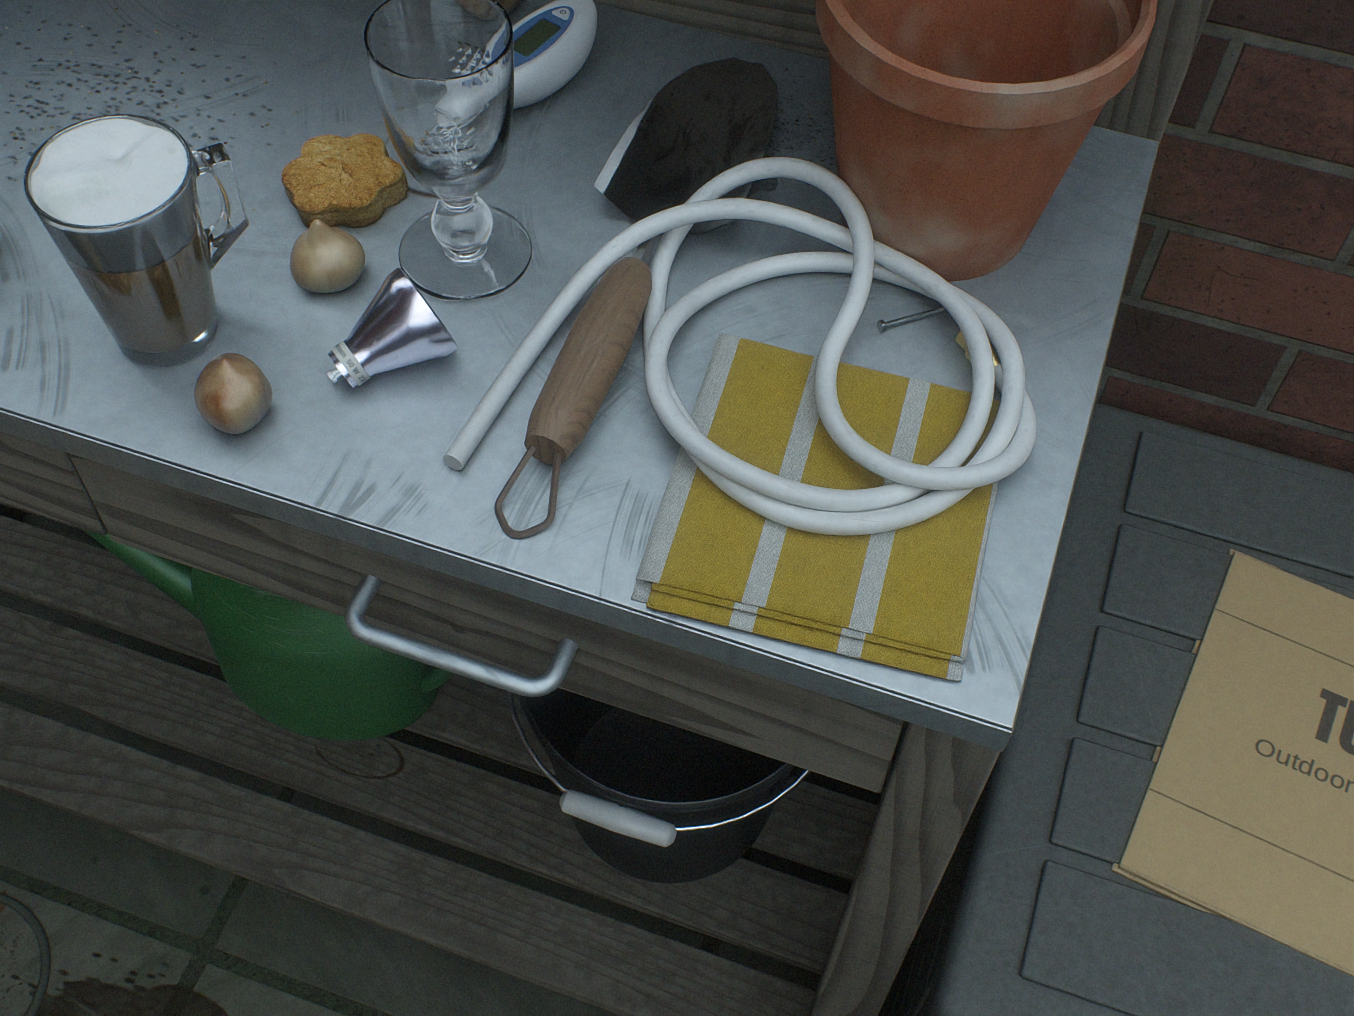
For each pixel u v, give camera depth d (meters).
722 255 0.826
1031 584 0.712
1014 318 0.805
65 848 1.524
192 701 1.413
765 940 1.298
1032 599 0.707
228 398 0.723
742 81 0.901
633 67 0.911
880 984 0.997
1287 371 1.067
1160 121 0.876
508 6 0.922
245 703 1.403
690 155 0.864
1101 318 0.806
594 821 1.126
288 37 0.919
